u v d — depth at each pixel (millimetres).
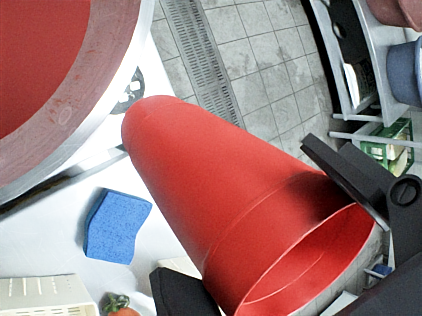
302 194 107
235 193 120
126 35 249
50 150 228
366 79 1728
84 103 247
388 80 1494
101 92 244
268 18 1534
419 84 1272
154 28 1215
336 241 158
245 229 106
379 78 1451
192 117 183
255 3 1473
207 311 113
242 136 158
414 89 1344
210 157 143
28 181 216
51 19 254
